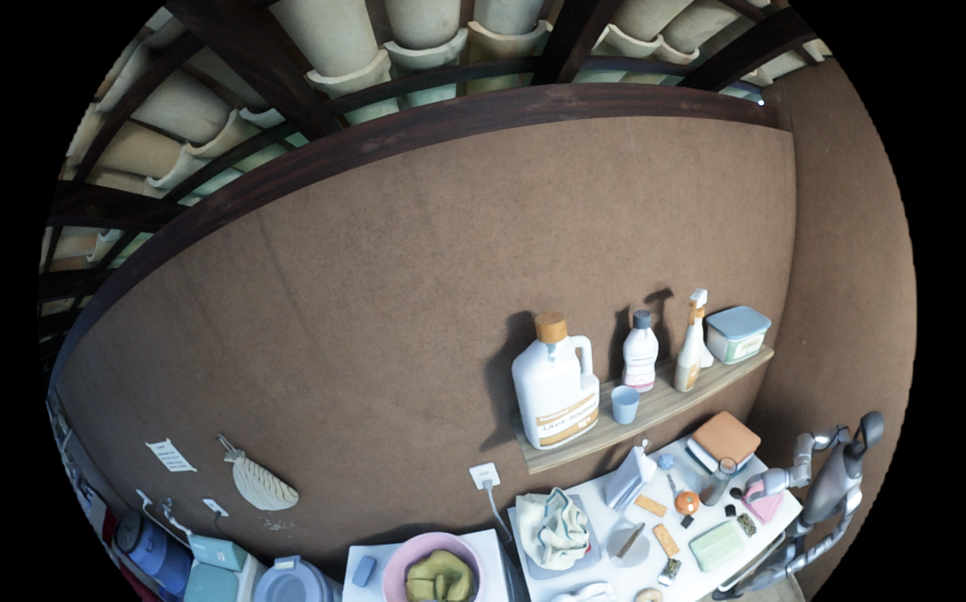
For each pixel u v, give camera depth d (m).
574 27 0.338
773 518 0.490
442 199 0.504
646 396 0.654
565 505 0.780
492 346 0.642
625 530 0.717
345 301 0.550
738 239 0.639
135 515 0.671
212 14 0.108
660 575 0.541
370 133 0.485
